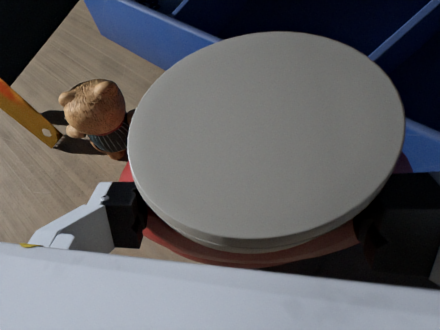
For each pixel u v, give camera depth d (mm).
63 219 98
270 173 67
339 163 61
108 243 104
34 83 352
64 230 93
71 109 193
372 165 59
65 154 306
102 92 181
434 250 63
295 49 70
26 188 324
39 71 352
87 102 185
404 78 180
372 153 59
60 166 306
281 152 67
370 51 192
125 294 56
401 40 141
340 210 60
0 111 373
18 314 61
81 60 322
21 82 364
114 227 102
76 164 296
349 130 62
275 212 65
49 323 56
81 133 230
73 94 191
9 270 73
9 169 343
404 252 66
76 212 100
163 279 56
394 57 159
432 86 173
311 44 68
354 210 60
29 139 337
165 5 232
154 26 216
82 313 56
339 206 60
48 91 338
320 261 186
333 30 205
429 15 137
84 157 293
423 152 132
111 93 181
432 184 65
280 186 66
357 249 178
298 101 67
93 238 100
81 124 196
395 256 67
